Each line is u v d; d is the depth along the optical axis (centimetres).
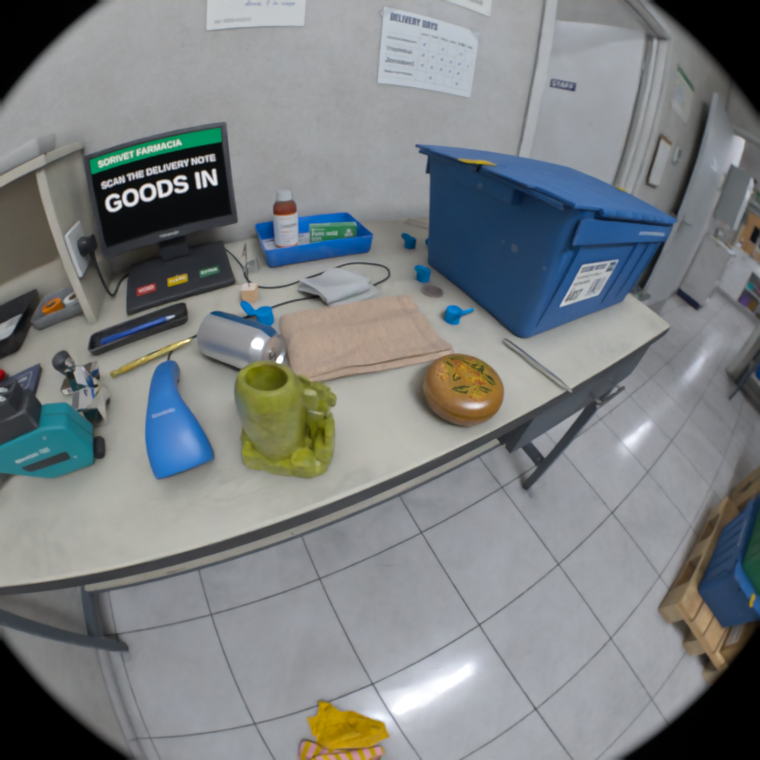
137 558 24.3
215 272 58.1
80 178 42.5
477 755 54.0
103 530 25.3
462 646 84.2
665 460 139.2
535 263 44.0
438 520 118.3
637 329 61.3
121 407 36.9
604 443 147.5
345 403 41.1
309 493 32.2
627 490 127.2
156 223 52.0
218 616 84.7
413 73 62.6
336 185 77.5
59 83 28.5
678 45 68.1
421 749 57.3
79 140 40.0
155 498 29.2
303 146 66.8
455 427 39.6
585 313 60.1
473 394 37.2
